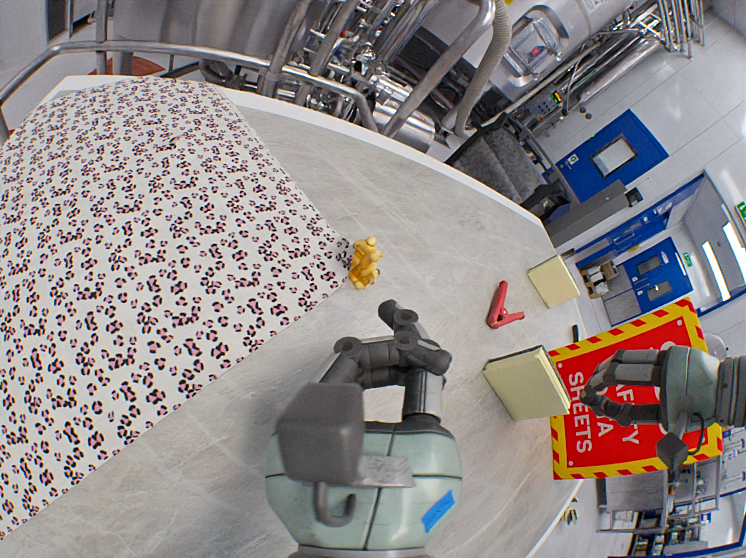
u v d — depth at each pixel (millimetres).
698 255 2910
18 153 89
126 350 137
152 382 141
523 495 282
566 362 402
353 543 61
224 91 300
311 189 307
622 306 4566
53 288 109
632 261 4369
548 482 323
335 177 340
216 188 233
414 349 147
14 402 57
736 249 1348
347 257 261
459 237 449
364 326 267
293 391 202
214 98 278
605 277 4149
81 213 140
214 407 162
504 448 300
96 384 113
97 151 160
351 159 377
